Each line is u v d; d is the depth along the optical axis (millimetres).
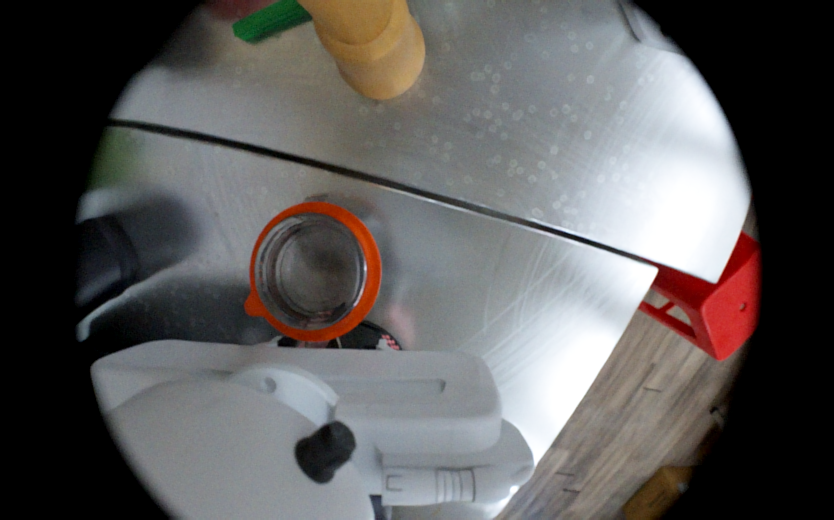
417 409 113
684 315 1130
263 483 50
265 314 207
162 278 260
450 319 262
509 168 212
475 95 195
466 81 192
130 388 100
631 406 1324
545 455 1466
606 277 240
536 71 187
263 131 209
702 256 228
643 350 1201
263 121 207
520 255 237
